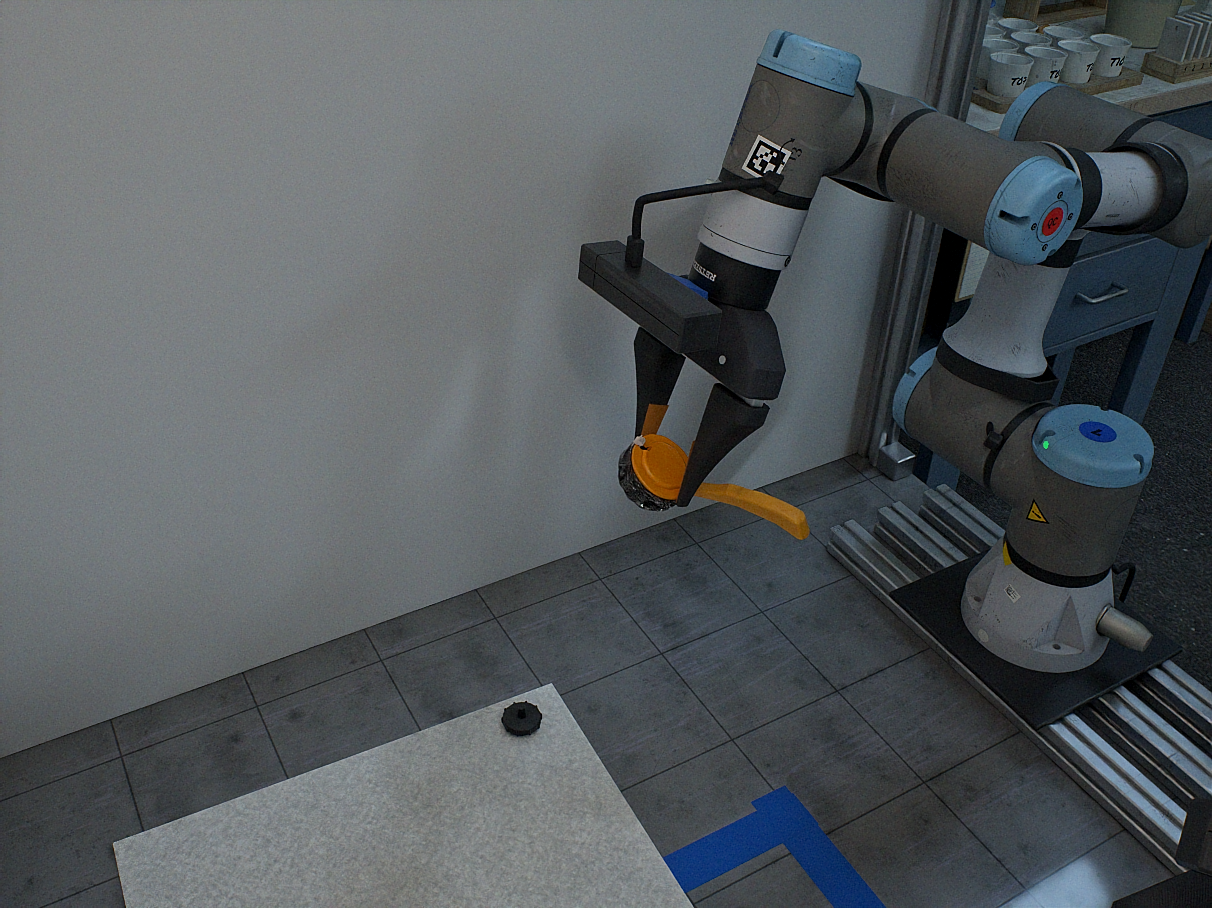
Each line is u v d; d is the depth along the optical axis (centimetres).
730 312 74.4
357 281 85.0
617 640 104.2
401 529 100.3
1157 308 222.6
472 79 81.0
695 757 93.8
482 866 84.8
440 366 93.0
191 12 69.4
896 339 116.9
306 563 97.0
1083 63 176.9
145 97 70.7
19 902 81.7
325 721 95.8
